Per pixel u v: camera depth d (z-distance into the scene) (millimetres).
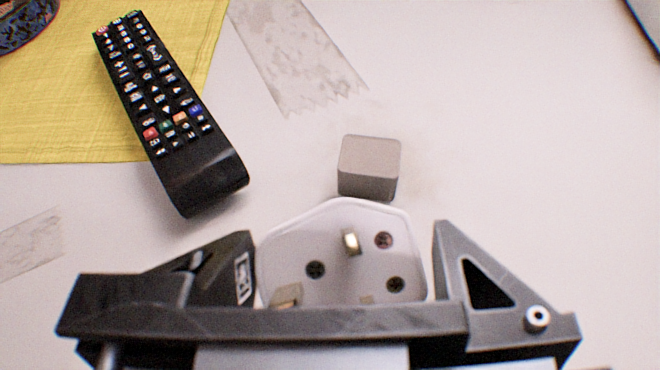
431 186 245
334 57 303
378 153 228
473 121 269
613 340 193
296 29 322
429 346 78
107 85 297
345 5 337
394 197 242
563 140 260
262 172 254
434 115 272
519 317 101
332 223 134
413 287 134
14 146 273
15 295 215
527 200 238
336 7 336
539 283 212
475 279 119
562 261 217
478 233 229
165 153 234
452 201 239
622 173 245
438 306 79
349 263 135
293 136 267
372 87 287
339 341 78
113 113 283
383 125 269
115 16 345
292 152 260
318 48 309
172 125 245
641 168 247
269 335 79
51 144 271
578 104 276
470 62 298
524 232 228
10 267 225
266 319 81
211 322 82
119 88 267
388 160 225
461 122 269
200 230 235
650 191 238
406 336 76
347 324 78
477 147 258
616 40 315
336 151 260
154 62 273
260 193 246
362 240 134
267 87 289
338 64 299
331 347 78
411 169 251
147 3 351
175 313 84
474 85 286
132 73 269
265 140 266
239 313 83
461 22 323
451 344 78
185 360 87
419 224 233
